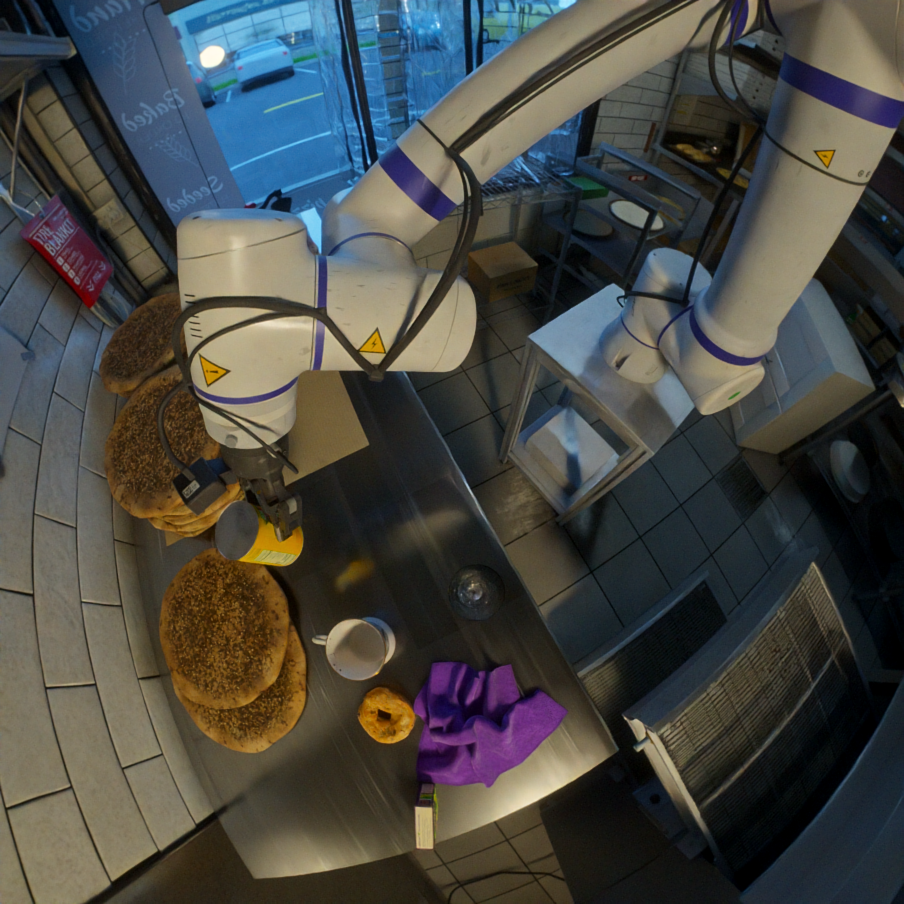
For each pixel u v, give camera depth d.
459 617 0.515
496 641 0.497
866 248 1.373
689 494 1.485
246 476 0.308
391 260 0.264
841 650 0.485
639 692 0.920
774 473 1.503
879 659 0.914
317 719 0.439
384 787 0.390
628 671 0.999
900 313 1.466
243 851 0.301
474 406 1.723
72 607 0.341
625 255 1.442
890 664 0.873
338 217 0.300
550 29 0.165
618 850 0.488
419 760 0.403
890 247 2.587
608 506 1.482
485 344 1.896
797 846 0.197
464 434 1.658
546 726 0.426
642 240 1.154
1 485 0.272
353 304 0.236
